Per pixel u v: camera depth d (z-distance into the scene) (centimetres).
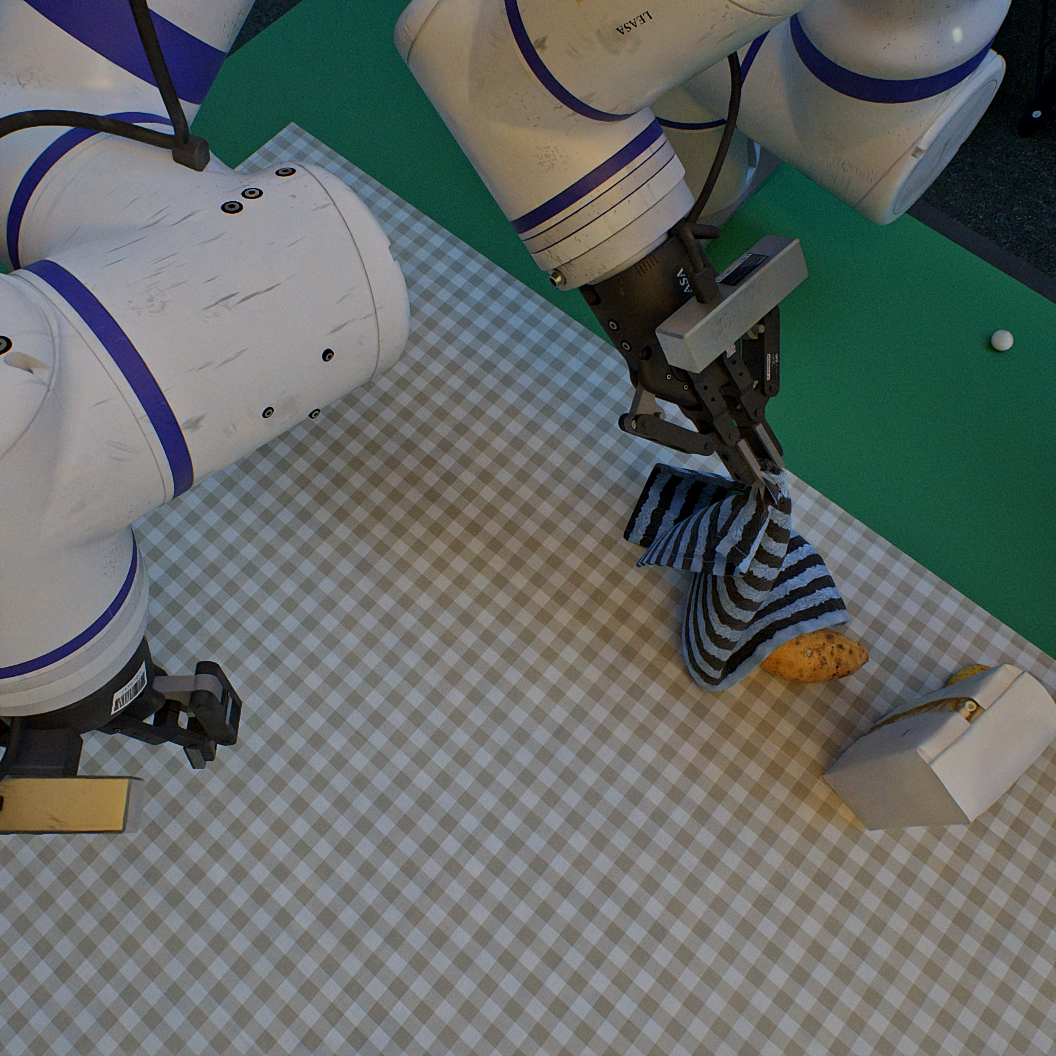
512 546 85.9
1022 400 91.7
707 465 88.9
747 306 46.6
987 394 92.0
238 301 32.2
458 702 80.4
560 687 80.9
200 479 34.6
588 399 91.7
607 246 47.8
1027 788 77.6
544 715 80.0
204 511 87.2
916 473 88.7
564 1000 71.7
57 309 29.4
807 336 94.5
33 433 27.0
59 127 34.4
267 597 84.0
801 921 73.8
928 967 72.5
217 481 88.4
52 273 30.3
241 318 32.2
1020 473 88.7
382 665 81.7
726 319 46.1
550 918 73.9
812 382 92.5
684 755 78.7
